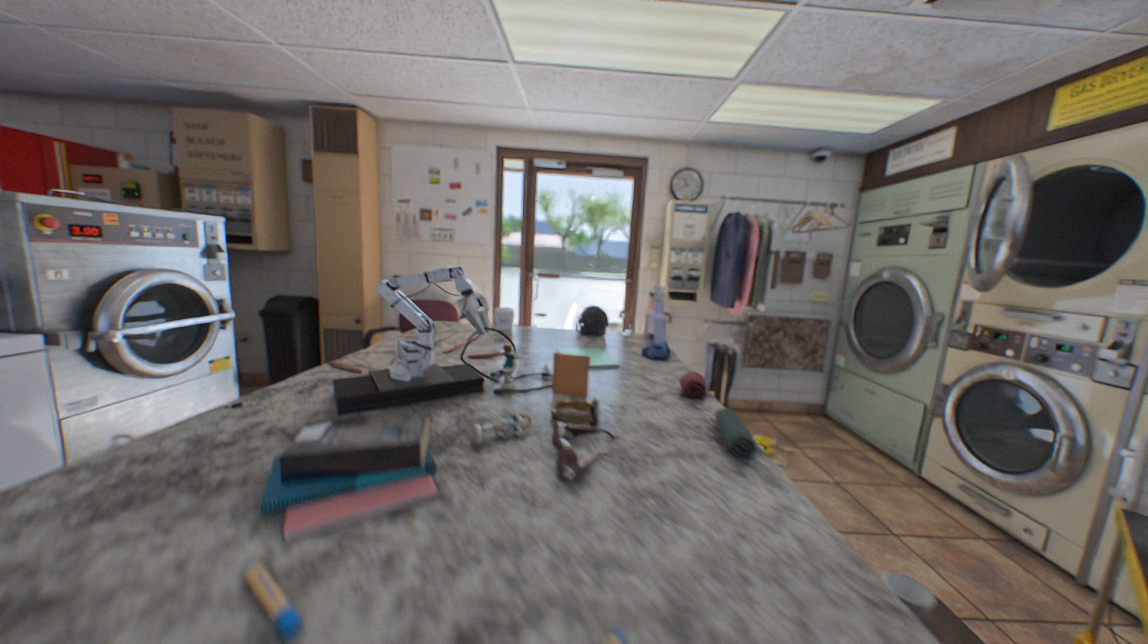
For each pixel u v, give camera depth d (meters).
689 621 0.374
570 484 0.588
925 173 2.495
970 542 1.848
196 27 1.851
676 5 1.476
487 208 3.065
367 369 1.073
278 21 1.754
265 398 0.833
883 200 2.836
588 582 0.411
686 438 0.771
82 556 0.403
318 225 2.830
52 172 2.553
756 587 0.419
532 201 3.188
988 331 2.053
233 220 2.832
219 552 0.419
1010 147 1.992
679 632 0.362
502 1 1.519
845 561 0.466
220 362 1.824
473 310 0.880
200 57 2.160
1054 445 1.712
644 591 0.405
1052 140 1.810
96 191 2.640
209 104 2.916
